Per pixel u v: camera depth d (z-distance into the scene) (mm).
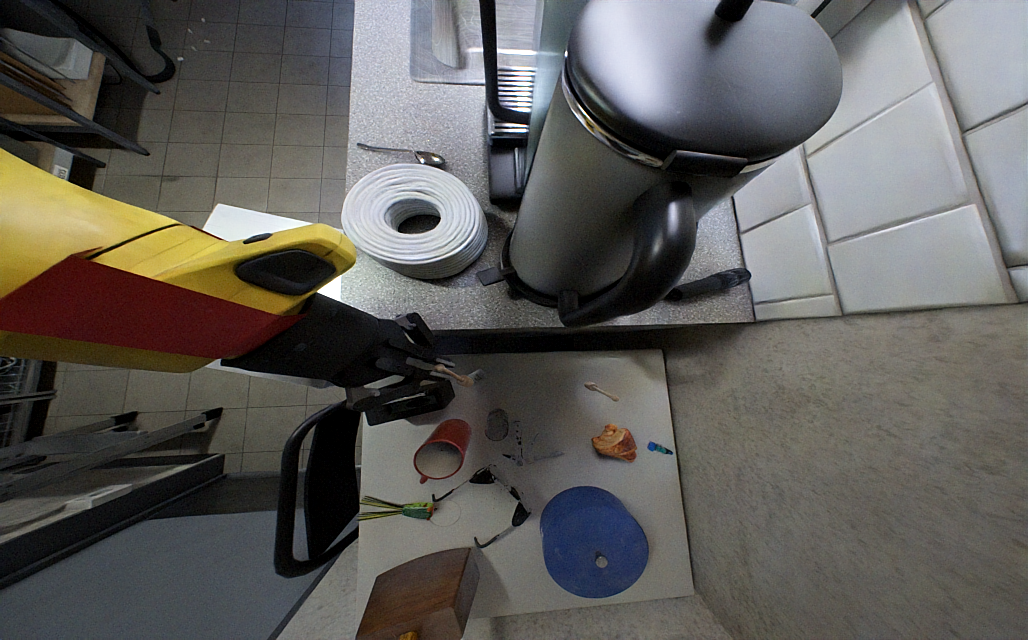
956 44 162
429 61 322
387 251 229
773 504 292
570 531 347
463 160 307
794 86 74
